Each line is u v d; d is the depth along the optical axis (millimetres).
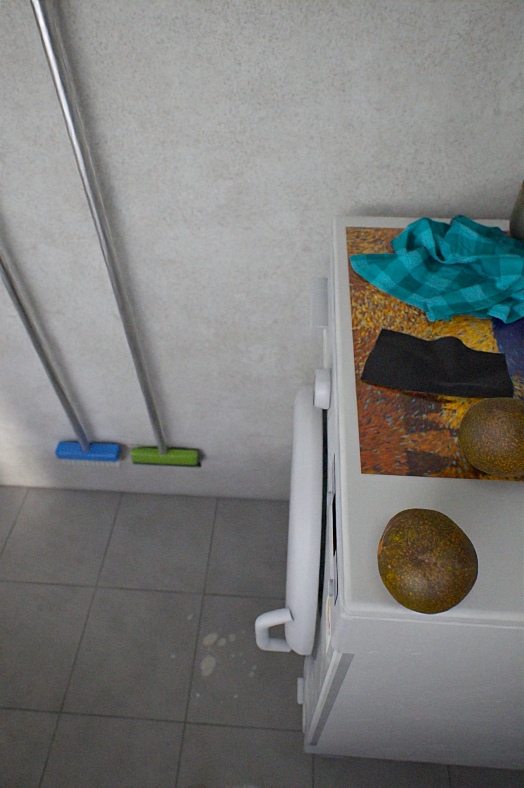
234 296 1022
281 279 984
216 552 1497
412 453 513
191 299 1035
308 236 911
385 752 970
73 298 1054
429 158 796
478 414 453
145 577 1451
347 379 580
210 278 993
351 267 717
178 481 1564
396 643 477
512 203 841
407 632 452
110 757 1179
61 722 1225
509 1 646
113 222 917
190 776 1154
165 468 1514
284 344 1110
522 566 438
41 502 1610
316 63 711
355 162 809
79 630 1360
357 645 489
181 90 748
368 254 735
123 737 1204
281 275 977
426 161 800
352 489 488
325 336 883
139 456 1395
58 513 1585
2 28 705
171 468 1512
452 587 359
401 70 710
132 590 1428
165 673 1291
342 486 493
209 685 1272
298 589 705
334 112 756
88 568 1470
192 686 1271
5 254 984
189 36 697
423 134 771
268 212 882
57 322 1107
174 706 1244
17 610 1396
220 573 1456
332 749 986
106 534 1538
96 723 1223
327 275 843
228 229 912
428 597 360
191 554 1494
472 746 858
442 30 673
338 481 524
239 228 909
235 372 1186
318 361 1142
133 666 1302
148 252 959
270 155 809
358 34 682
